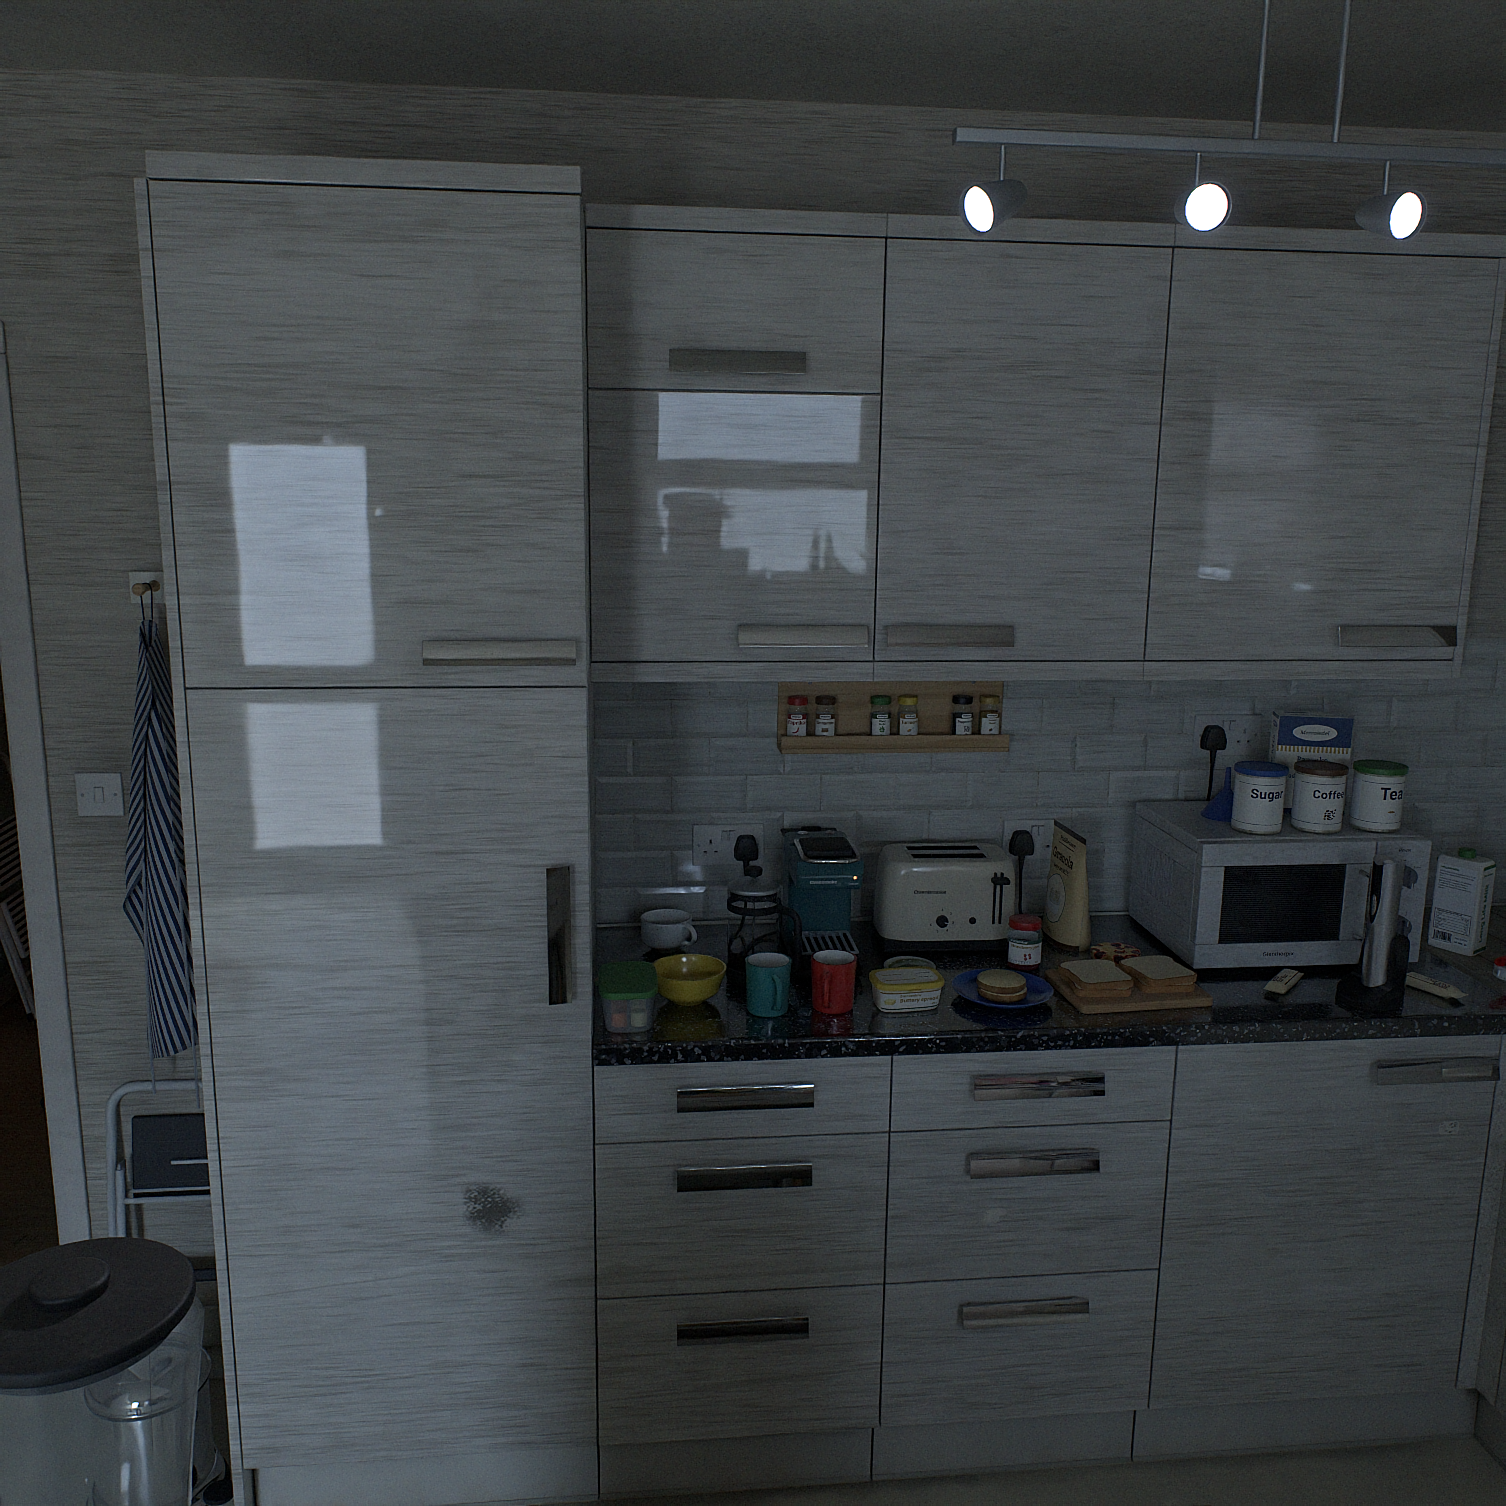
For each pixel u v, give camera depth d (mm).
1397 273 2330
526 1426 2303
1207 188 1563
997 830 2789
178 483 1935
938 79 2320
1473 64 2201
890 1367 2358
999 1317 2330
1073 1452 2501
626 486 2259
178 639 1979
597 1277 2261
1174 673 2432
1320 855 2475
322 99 2379
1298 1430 2547
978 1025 2257
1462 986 2462
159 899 2517
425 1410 2276
